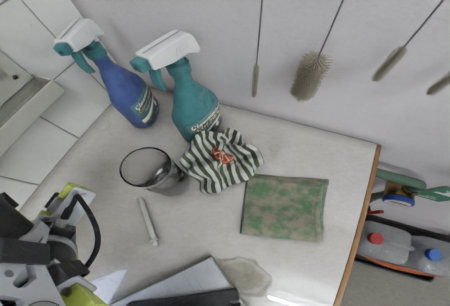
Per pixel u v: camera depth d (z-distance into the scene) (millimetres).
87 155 467
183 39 248
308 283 341
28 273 127
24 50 308
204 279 336
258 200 406
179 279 337
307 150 457
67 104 424
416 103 315
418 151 433
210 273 340
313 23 252
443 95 283
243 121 496
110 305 319
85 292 155
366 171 430
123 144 478
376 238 841
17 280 134
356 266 1058
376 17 219
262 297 334
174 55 253
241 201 410
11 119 287
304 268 352
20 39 295
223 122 497
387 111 355
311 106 416
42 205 415
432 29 208
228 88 450
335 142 464
